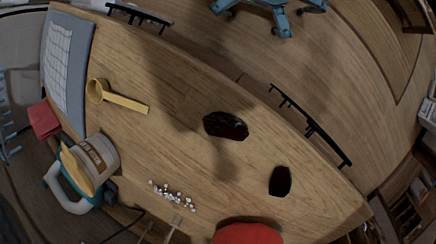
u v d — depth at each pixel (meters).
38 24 0.129
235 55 0.854
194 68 0.131
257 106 0.133
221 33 0.810
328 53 0.670
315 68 0.744
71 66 0.161
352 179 0.975
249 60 0.847
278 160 0.151
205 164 0.178
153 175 0.219
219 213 0.222
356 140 0.830
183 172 0.196
